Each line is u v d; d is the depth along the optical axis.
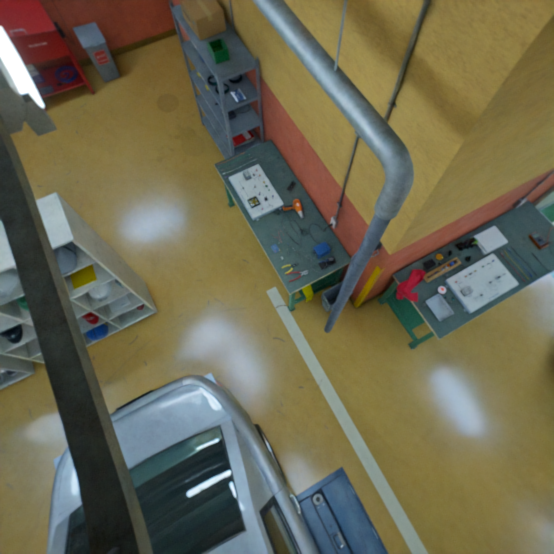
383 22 1.914
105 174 5.150
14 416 3.971
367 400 4.001
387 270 3.464
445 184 2.198
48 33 4.885
